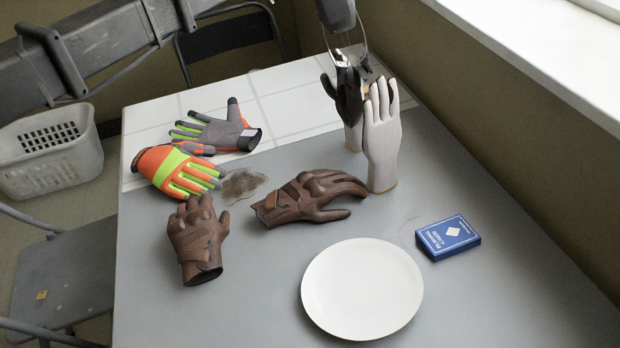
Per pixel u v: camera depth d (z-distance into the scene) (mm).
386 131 875
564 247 818
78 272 1303
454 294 757
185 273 823
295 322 761
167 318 803
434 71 1108
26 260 1369
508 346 680
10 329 1097
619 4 769
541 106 766
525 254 794
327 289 792
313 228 910
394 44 1299
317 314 749
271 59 2677
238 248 900
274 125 1193
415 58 1191
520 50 744
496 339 691
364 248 839
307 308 755
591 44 727
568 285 739
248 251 890
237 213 973
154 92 2600
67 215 2210
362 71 916
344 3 759
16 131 2443
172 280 864
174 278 867
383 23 1332
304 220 930
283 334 748
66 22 406
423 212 900
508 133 882
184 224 881
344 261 829
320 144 1109
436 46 1061
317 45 2237
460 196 917
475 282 768
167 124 1273
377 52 1452
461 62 974
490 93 902
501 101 874
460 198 913
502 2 885
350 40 1692
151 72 2528
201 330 775
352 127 1028
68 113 2465
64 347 1664
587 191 720
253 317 780
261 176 1052
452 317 727
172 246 929
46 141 2589
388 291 772
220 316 790
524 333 691
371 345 712
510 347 679
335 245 845
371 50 1426
